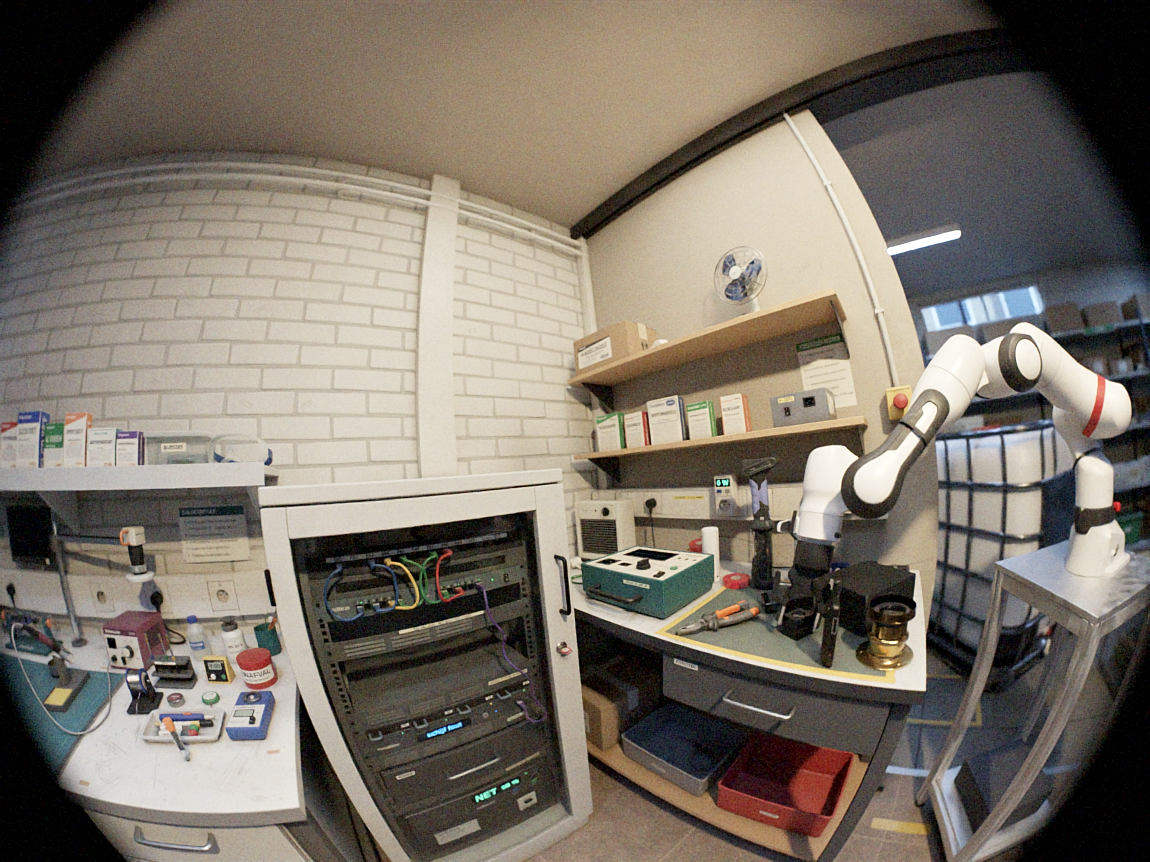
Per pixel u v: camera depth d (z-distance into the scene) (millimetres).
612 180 1241
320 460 847
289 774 240
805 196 765
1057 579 191
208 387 638
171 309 540
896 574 467
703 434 1019
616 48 596
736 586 810
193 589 523
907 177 836
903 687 267
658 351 1041
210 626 556
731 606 662
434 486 586
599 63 657
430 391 1039
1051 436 505
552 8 447
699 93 749
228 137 513
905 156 722
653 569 797
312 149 761
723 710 503
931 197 881
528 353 1352
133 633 293
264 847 134
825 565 492
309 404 839
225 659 409
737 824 505
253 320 728
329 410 877
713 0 369
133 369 464
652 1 410
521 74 686
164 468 411
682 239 1156
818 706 368
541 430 1355
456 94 727
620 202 1306
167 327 536
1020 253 846
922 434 356
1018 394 1109
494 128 908
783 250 864
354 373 930
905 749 564
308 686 386
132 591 386
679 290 1192
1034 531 526
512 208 1374
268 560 392
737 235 980
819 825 366
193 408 606
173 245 510
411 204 1067
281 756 268
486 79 688
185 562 540
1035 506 535
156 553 486
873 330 688
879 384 692
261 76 369
